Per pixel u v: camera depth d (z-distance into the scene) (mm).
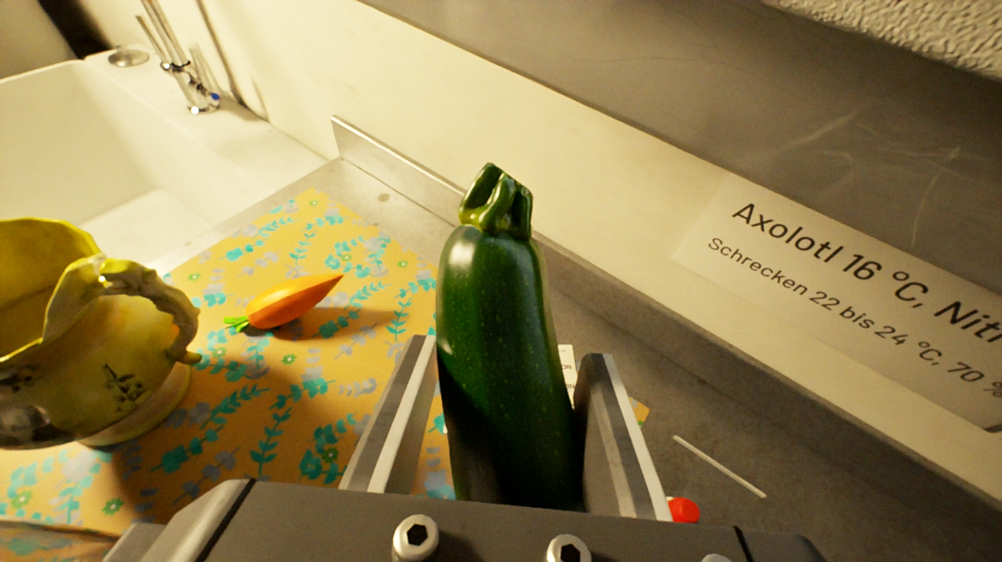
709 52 69
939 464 388
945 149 60
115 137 920
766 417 464
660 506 78
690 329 449
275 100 706
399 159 573
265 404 416
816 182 72
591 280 494
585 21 78
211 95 701
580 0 76
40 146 829
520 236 113
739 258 372
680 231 396
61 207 901
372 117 573
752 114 71
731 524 397
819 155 69
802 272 346
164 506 356
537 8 82
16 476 357
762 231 344
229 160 687
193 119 742
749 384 448
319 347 460
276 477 378
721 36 67
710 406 470
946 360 322
